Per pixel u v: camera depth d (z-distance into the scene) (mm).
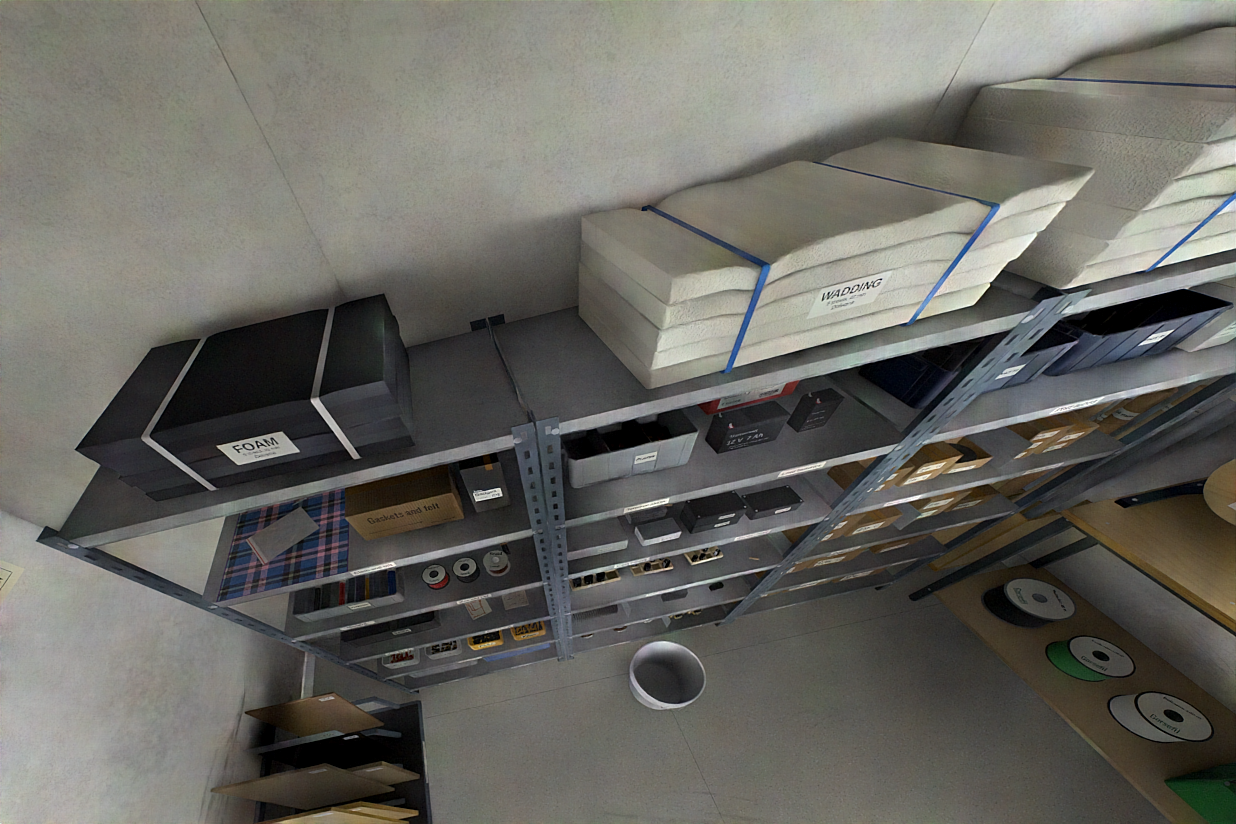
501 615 1564
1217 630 1543
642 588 1538
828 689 1926
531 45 600
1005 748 1692
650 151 732
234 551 1075
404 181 705
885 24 650
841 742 1794
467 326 947
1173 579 1218
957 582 1983
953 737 1742
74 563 1300
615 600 1526
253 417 607
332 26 553
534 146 697
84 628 1272
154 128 601
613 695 2063
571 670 2172
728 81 673
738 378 680
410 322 914
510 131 675
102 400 936
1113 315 1049
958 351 976
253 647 1984
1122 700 1573
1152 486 1592
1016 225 576
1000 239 590
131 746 1303
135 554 1429
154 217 684
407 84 610
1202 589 1189
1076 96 610
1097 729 1567
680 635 2192
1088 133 609
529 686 2157
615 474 993
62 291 747
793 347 684
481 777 1935
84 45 529
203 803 1486
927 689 1862
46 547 1236
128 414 650
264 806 1710
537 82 633
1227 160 539
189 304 803
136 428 622
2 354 817
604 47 615
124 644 1378
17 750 1035
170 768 1406
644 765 1859
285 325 770
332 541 1040
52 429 974
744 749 1835
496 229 791
